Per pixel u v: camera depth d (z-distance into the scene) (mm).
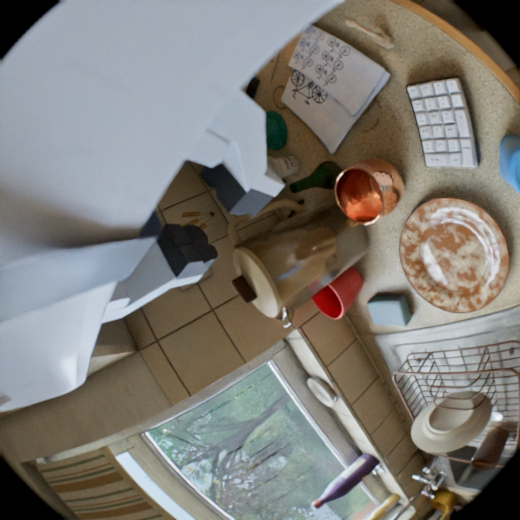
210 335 488
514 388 163
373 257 421
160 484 405
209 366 462
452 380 304
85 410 342
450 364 318
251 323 521
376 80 221
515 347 172
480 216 189
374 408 503
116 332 360
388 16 140
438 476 342
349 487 400
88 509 207
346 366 534
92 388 371
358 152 338
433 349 355
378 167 257
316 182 384
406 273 343
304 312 562
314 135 400
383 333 479
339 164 388
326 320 568
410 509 363
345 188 336
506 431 149
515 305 170
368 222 290
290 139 461
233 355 483
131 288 64
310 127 382
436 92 155
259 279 322
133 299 62
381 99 246
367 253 432
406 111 225
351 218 315
